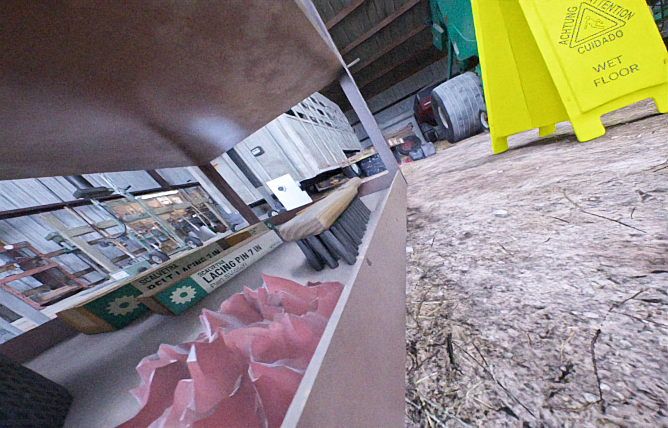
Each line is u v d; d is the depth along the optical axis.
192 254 0.376
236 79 0.321
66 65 0.202
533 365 0.151
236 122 0.463
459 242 0.355
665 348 0.133
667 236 0.210
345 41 7.953
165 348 0.085
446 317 0.220
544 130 0.948
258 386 0.063
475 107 2.769
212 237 4.405
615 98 0.591
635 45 0.560
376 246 0.109
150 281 0.307
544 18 0.573
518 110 0.794
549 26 0.575
